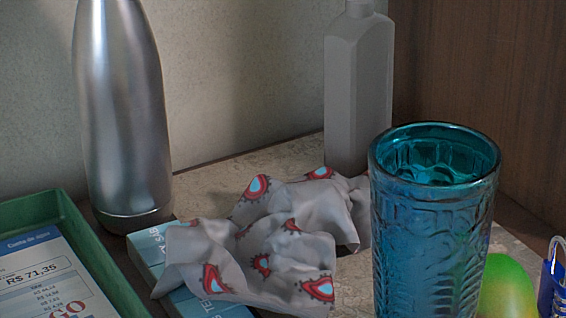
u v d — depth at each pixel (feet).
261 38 3.278
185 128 3.280
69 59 2.959
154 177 2.860
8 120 2.945
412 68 3.404
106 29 2.619
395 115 3.577
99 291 2.721
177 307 2.580
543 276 2.627
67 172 3.125
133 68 2.673
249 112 3.386
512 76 2.968
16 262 2.824
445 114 3.314
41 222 2.984
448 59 3.215
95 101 2.702
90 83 2.680
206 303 2.593
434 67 3.293
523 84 2.935
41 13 2.852
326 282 2.670
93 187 2.876
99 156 2.794
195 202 3.105
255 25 3.244
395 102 3.555
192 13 3.104
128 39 2.644
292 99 3.456
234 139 3.403
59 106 3.010
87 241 2.839
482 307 2.369
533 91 2.906
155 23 3.053
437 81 3.301
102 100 2.694
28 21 2.842
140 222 2.904
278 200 2.858
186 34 3.126
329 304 2.665
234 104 3.339
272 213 2.862
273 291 2.708
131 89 2.692
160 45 3.096
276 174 3.242
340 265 2.848
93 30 2.623
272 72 3.361
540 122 2.918
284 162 3.303
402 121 3.542
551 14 2.752
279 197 2.861
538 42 2.829
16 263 2.820
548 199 2.985
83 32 2.638
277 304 2.648
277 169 3.267
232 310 2.571
